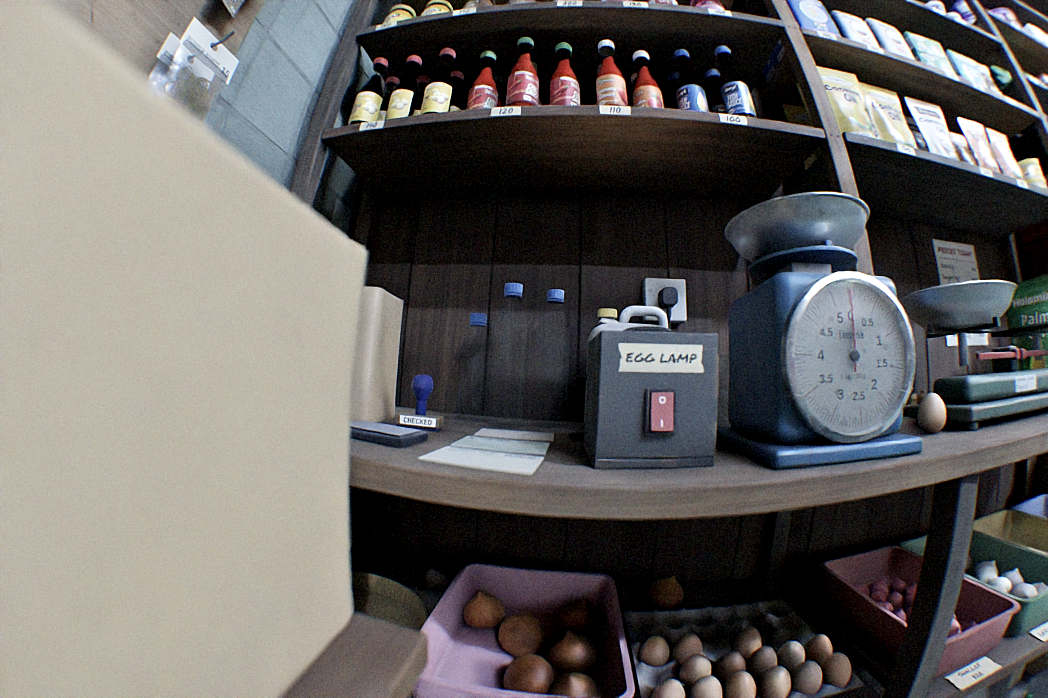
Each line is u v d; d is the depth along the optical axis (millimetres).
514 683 323
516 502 280
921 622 195
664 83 776
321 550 137
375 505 748
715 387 331
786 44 545
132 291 62
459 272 822
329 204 797
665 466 322
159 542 61
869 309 289
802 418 289
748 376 392
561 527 688
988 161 431
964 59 469
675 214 777
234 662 72
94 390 51
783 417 302
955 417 299
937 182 483
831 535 579
